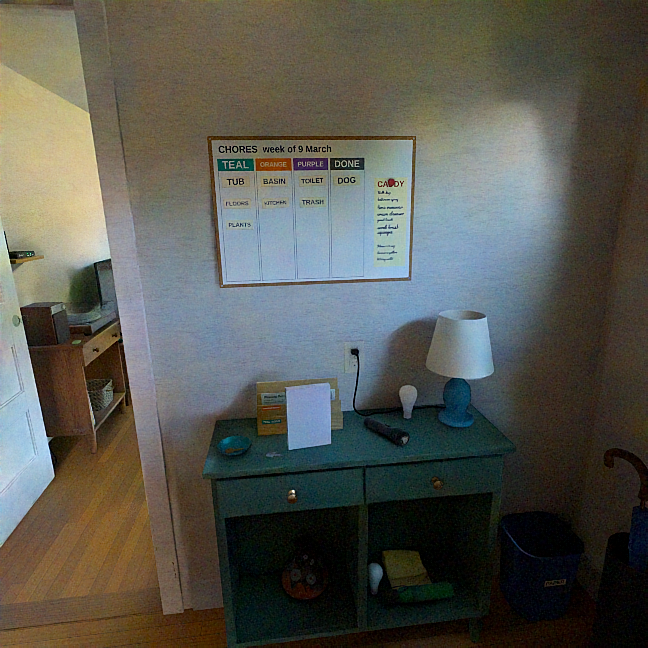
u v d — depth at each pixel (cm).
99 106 116.3
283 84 121.8
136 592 170.8
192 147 123.1
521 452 163.7
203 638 152.0
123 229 124.9
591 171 138.9
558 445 164.9
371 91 125.0
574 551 156.5
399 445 125.1
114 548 194.4
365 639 150.4
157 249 129.1
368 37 121.3
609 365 151.6
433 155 131.7
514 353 152.5
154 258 129.7
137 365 135.7
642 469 106.5
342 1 118.2
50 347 250.0
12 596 170.7
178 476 149.1
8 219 258.6
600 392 156.5
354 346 144.0
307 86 122.6
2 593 172.2
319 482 120.2
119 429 303.9
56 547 195.7
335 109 125.1
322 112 124.8
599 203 142.0
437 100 127.8
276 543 157.7
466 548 153.8
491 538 135.0
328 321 141.2
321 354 143.9
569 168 137.8
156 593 170.2
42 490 233.4
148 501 148.3
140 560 187.2
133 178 123.3
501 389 155.6
